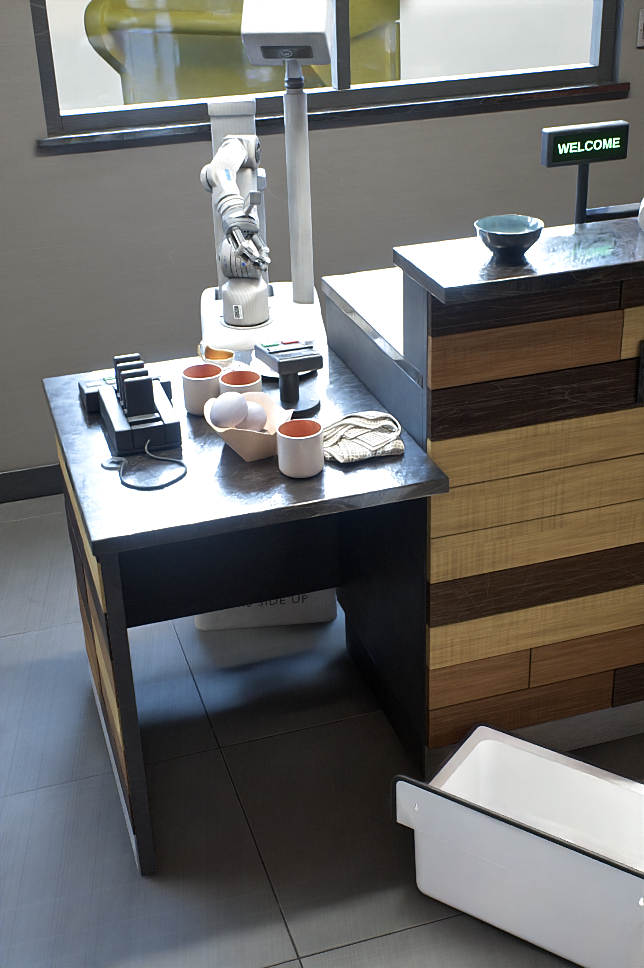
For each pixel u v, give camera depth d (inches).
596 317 86.97
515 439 89.27
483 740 96.20
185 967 86.28
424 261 83.26
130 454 89.45
